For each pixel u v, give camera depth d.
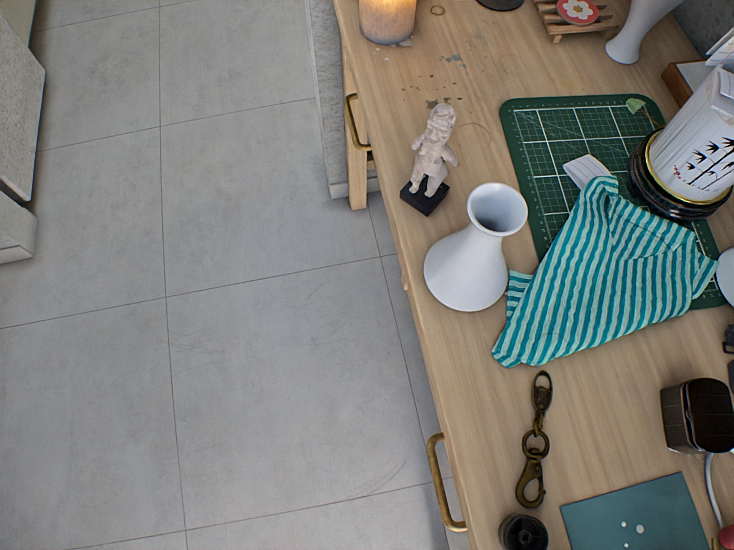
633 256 0.517
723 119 0.412
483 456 0.449
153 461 1.148
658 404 0.466
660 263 0.516
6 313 1.290
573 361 0.483
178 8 1.748
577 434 0.456
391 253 1.361
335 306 1.303
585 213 0.515
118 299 1.308
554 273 0.505
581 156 0.574
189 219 1.402
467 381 0.477
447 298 0.493
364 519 1.103
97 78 1.618
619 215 0.530
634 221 0.530
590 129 0.590
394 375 1.234
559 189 0.556
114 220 1.402
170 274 1.336
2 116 1.292
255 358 1.249
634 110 0.599
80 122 1.544
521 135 0.585
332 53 0.929
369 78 0.623
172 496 1.118
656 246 0.521
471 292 0.476
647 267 0.514
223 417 1.191
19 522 1.087
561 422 0.461
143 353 1.251
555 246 0.509
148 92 1.589
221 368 1.238
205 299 1.309
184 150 1.495
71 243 1.373
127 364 1.240
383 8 0.590
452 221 0.543
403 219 0.544
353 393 1.216
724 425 0.419
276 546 1.080
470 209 0.389
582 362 0.483
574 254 0.509
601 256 0.508
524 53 0.643
